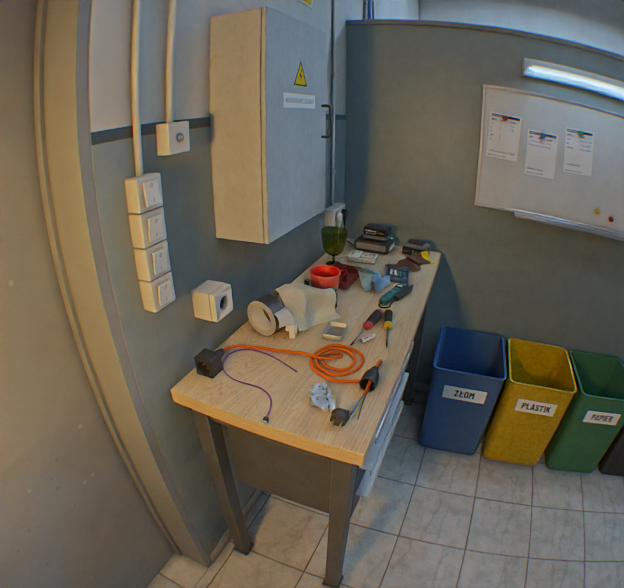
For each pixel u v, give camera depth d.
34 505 0.667
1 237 0.570
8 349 0.619
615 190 1.365
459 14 3.008
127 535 1.005
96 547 0.865
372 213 1.927
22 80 0.508
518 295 1.791
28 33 0.469
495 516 1.424
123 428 0.907
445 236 1.828
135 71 0.608
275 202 0.963
